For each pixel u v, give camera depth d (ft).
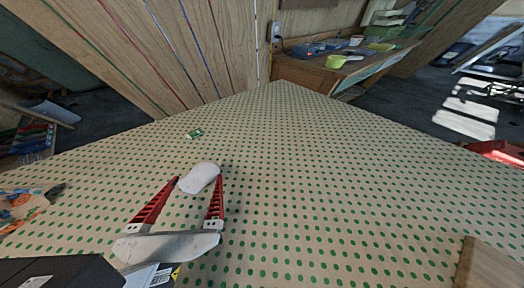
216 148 1.330
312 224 0.881
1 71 5.812
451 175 1.122
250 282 0.702
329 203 0.971
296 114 1.717
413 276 0.716
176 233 0.553
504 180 1.090
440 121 5.313
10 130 4.167
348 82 2.765
